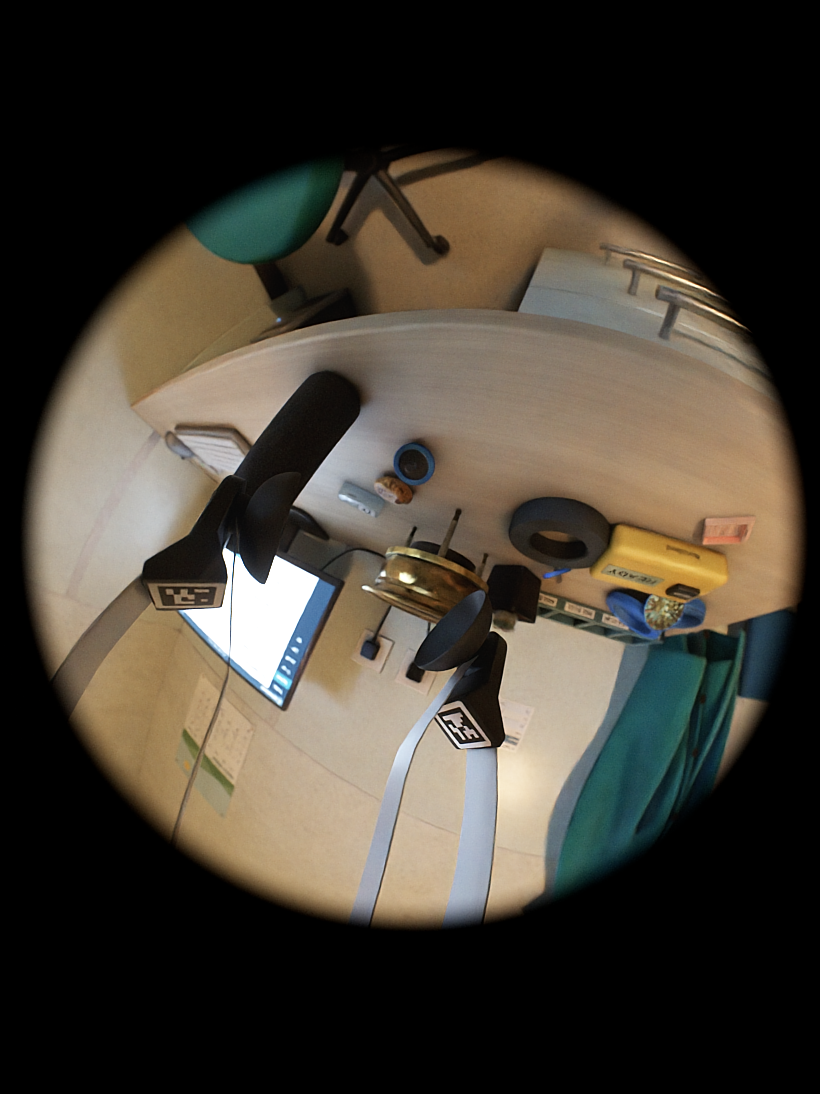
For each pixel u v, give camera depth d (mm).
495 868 286
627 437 111
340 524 527
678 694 269
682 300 75
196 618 539
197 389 236
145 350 381
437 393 148
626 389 90
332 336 131
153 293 311
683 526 136
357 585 662
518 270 444
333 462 289
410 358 131
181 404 289
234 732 530
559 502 182
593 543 180
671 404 81
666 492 124
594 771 322
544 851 283
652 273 118
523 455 165
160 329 388
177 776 469
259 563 65
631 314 128
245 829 385
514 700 471
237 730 532
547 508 185
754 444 61
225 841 357
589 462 142
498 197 280
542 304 145
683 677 276
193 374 212
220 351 542
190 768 481
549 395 116
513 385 121
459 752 444
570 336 84
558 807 333
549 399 118
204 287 428
